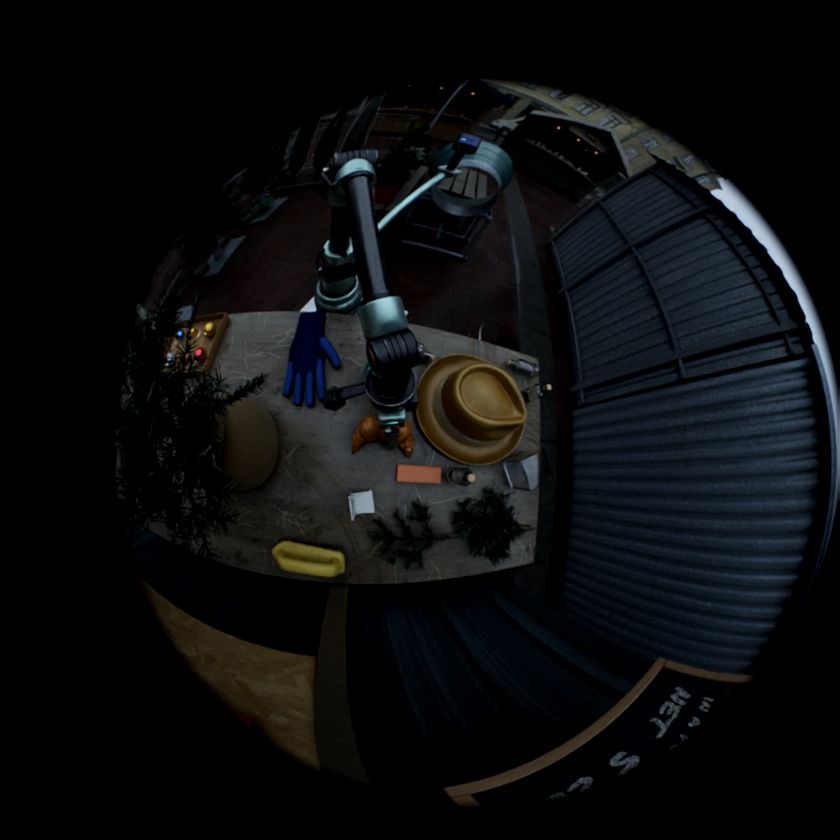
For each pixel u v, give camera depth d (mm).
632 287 1270
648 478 1222
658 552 1037
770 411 426
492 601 698
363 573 406
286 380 353
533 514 607
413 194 352
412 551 459
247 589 387
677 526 959
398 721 172
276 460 340
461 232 1612
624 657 296
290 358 358
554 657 384
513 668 360
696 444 920
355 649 369
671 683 84
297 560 290
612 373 1518
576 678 293
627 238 1136
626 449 1408
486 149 563
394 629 483
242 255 683
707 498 813
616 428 1485
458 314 1517
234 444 215
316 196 916
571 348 1983
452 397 429
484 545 491
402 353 206
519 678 316
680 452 1014
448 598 703
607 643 373
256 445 261
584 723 145
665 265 936
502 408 466
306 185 773
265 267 839
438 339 525
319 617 451
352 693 131
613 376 1511
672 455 1065
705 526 781
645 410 1263
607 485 1517
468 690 292
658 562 1023
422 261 1419
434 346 519
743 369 580
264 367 339
